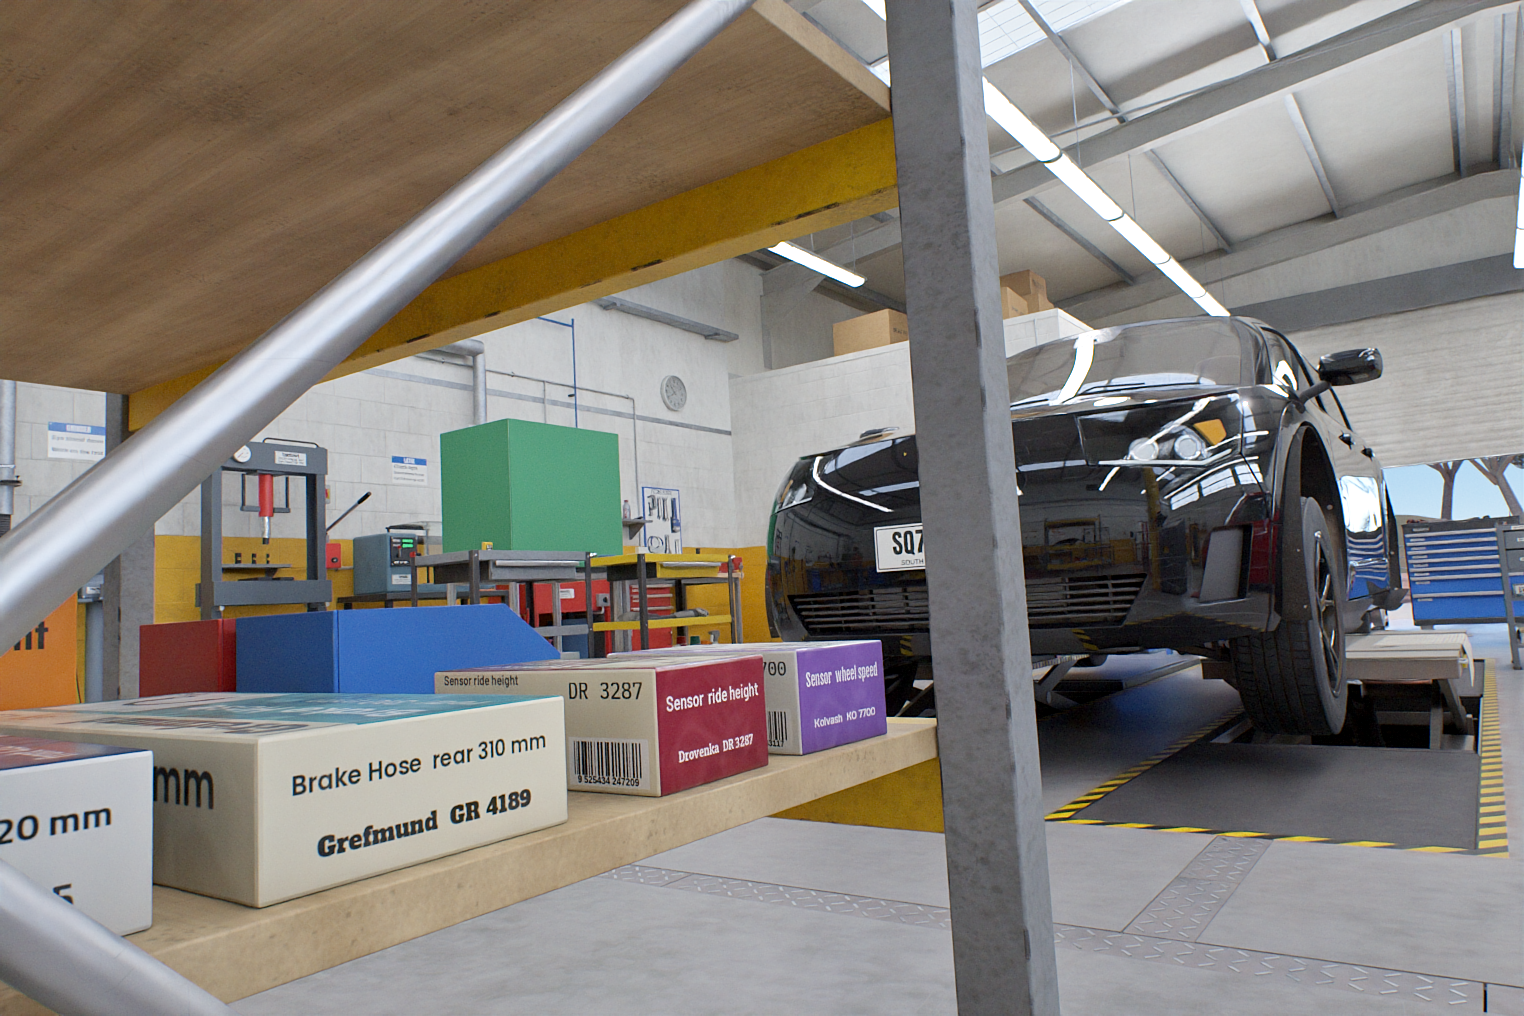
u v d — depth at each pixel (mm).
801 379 10312
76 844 218
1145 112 9417
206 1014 194
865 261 10910
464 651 605
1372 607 4620
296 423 6812
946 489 512
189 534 6173
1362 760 3166
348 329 233
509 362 8393
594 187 619
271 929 232
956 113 520
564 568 4897
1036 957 481
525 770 308
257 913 236
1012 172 9875
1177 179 10986
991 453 502
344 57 463
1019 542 520
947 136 522
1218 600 2742
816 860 2313
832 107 535
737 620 9392
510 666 431
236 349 926
